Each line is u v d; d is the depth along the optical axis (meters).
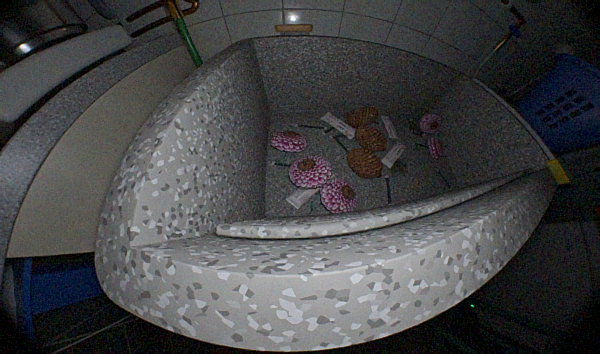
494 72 0.210
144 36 0.147
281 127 0.466
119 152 0.120
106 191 0.095
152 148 0.062
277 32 0.240
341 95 0.436
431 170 0.384
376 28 0.214
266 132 0.420
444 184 0.355
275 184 0.365
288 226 0.086
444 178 0.360
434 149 0.365
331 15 0.195
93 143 0.079
